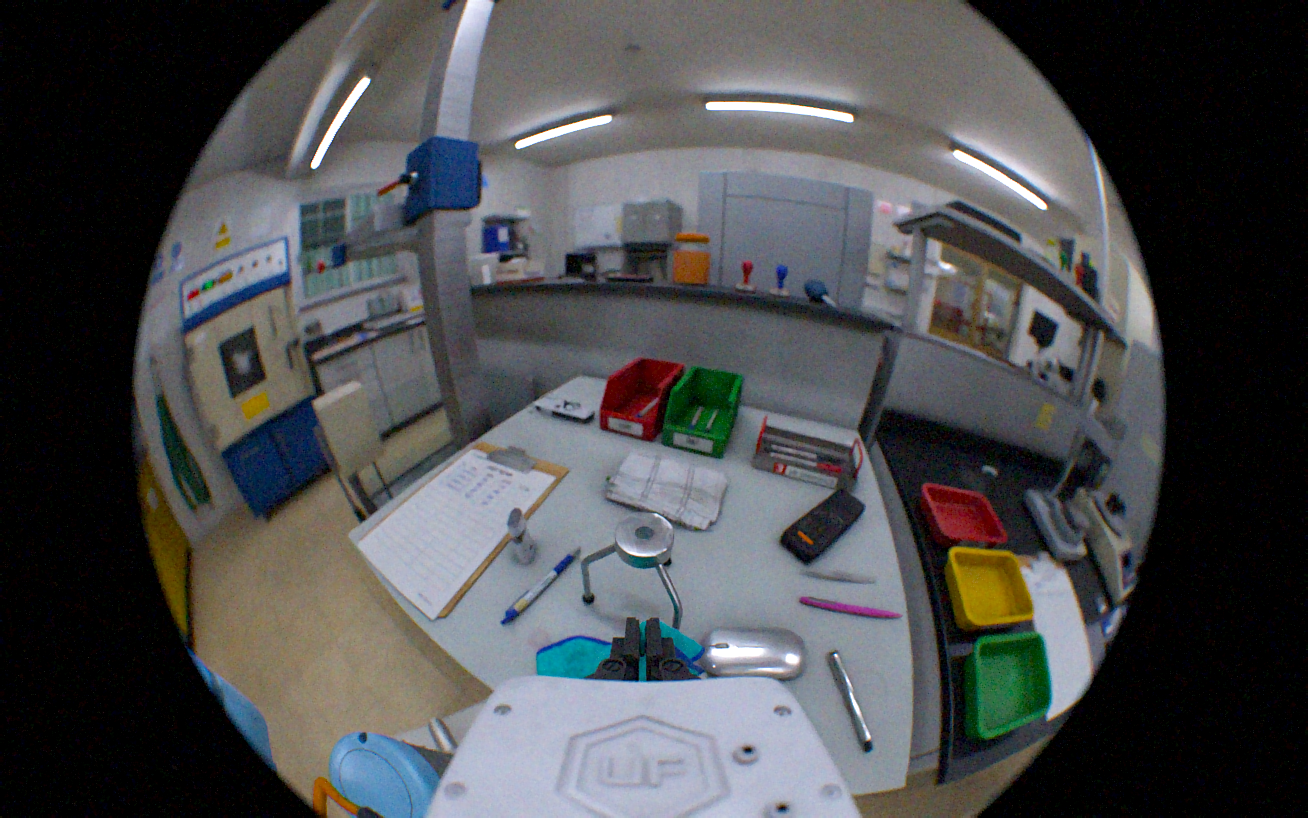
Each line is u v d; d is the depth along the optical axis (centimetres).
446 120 32.6
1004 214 132.6
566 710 6.0
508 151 256.3
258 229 64.2
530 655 23.9
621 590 32.3
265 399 82.3
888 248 246.0
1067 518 17.9
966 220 29.6
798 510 43.8
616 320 80.2
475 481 46.9
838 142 184.6
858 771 10.0
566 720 5.6
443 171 37.3
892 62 51.8
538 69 111.0
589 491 47.5
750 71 112.6
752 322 67.0
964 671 13.0
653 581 33.6
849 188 56.7
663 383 61.3
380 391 172.4
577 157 312.4
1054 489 24.7
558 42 85.1
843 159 219.3
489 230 283.7
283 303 83.2
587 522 41.7
